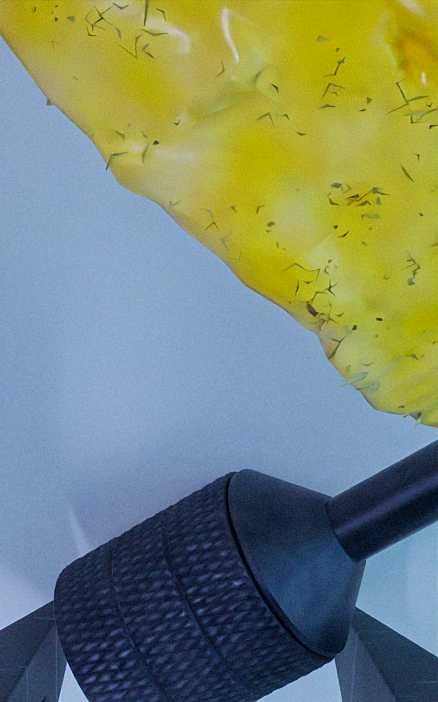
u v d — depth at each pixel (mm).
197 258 199
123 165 93
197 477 221
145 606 203
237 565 199
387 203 95
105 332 204
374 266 97
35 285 199
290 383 213
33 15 91
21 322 202
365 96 91
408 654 210
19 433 214
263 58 89
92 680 205
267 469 222
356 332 100
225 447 218
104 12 90
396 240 96
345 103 91
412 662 207
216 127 91
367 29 89
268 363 210
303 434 218
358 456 222
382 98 91
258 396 213
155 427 215
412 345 104
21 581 231
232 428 216
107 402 212
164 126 91
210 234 94
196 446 218
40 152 187
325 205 95
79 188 191
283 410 215
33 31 91
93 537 227
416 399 109
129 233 195
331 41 89
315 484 224
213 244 94
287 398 214
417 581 238
